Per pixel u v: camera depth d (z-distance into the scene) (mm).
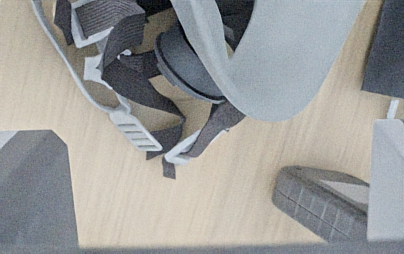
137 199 362
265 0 306
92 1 308
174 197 370
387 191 87
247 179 386
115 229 361
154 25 342
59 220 89
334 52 302
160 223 371
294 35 306
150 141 340
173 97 356
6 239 68
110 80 308
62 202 91
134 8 301
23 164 81
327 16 302
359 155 413
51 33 317
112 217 359
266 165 388
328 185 362
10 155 84
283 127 386
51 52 325
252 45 301
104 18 307
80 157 344
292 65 301
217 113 336
